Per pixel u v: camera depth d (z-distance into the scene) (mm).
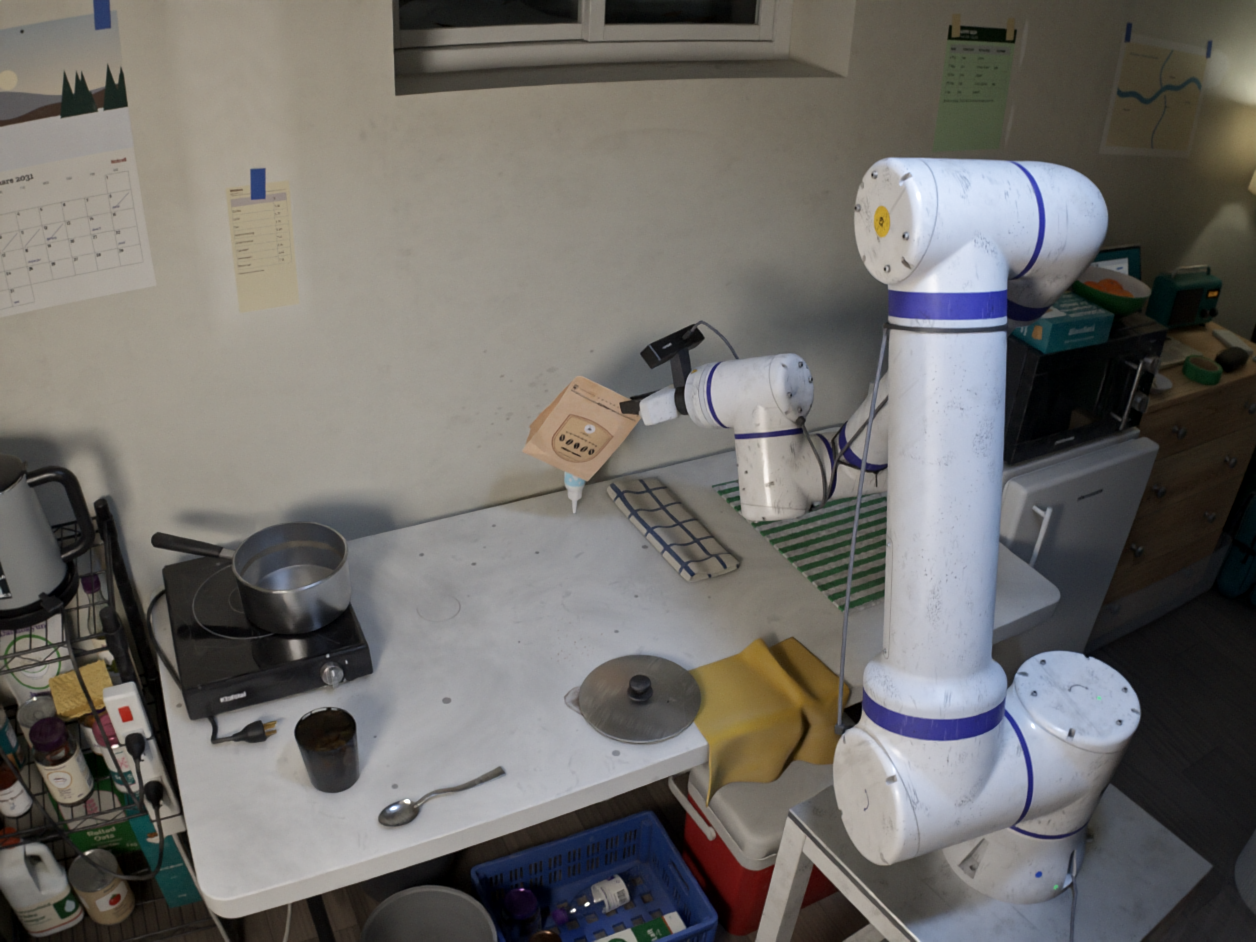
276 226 1486
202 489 1646
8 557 1254
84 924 1631
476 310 1728
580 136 1650
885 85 1882
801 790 1823
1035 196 871
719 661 1544
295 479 1724
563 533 1830
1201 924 1873
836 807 1266
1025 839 1095
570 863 1949
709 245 1886
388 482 1819
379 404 1730
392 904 1656
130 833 1766
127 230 1375
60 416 1461
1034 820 1076
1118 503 2060
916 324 897
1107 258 2445
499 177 1621
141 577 1669
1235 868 1989
